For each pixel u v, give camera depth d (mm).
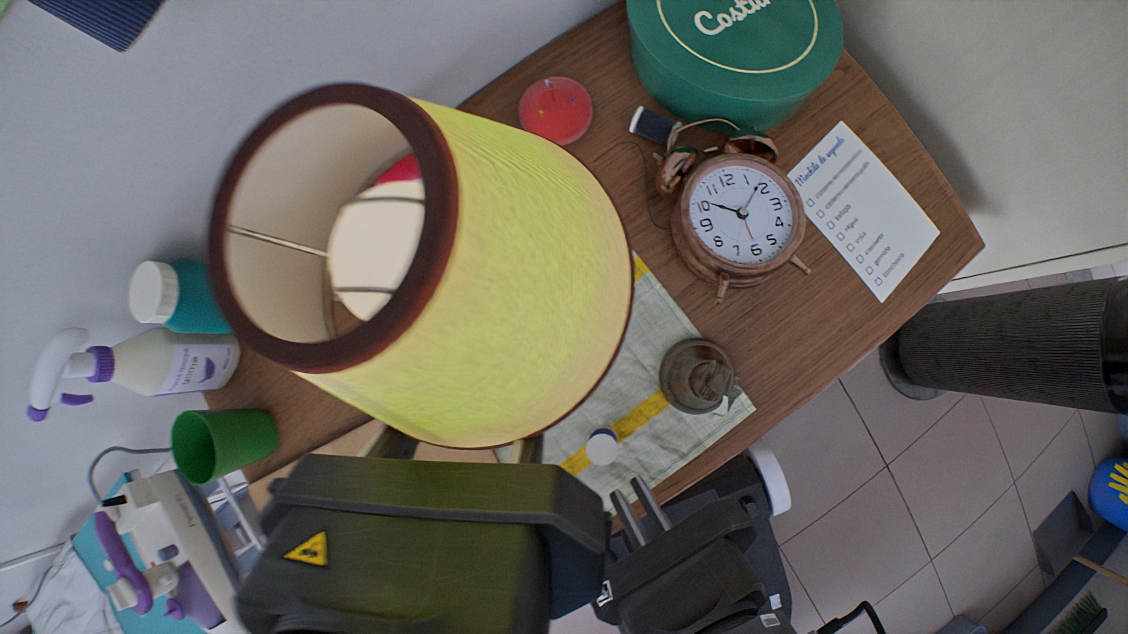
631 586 263
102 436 488
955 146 350
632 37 364
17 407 313
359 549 115
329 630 85
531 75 417
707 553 254
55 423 384
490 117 424
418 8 294
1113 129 167
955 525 1051
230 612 440
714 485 1016
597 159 406
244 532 1465
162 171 268
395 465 145
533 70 417
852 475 1123
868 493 1112
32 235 213
